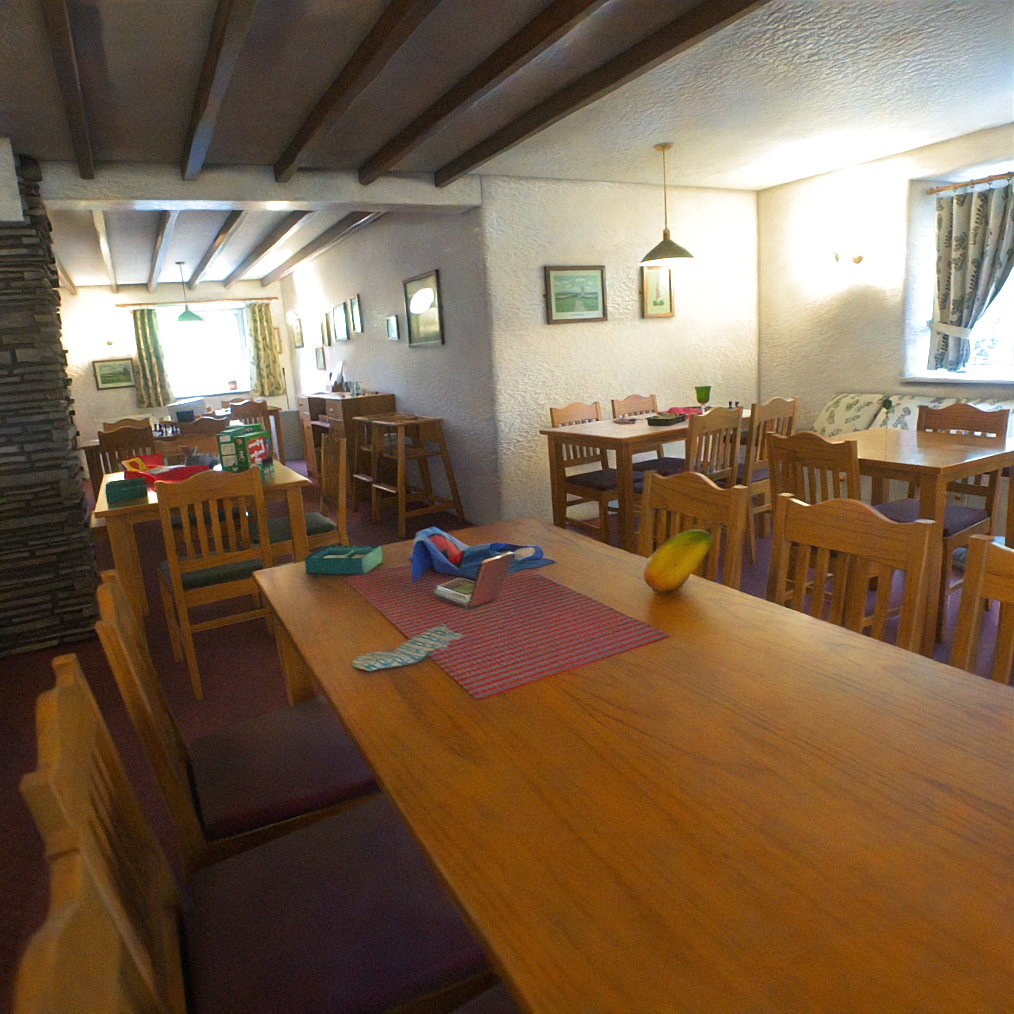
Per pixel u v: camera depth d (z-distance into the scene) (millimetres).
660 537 1935
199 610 3600
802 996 494
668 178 4519
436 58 2388
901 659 985
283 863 1068
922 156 4036
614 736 852
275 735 1439
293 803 1248
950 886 579
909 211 4177
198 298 8825
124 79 2318
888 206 4273
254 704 2559
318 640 1209
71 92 2188
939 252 4089
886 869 606
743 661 1019
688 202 4849
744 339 5297
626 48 2411
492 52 2373
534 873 637
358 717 941
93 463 5049
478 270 4269
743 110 3188
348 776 1305
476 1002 827
